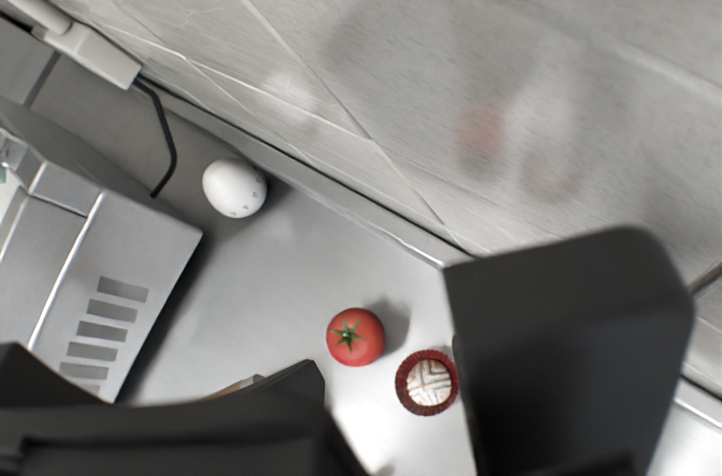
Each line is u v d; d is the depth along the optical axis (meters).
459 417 0.511
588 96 0.096
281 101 0.290
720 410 0.347
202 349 0.633
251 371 0.602
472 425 0.067
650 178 0.110
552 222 0.201
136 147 0.759
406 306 0.558
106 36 0.445
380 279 0.576
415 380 0.516
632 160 0.108
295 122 0.332
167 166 0.725
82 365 0.564
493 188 0.208
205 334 0.636
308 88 0.226
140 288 0.594
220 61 0.274
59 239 0.471
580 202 0.158
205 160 0.701
